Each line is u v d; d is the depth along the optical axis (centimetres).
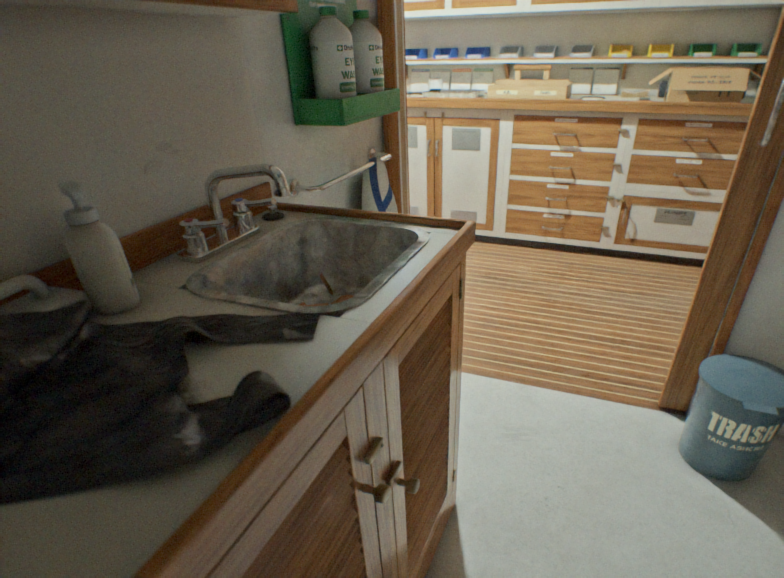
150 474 37.6
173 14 71.9
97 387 47.3
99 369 49.1
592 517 124.2
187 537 31.2
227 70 83.9
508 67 289.1
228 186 89.6
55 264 62.2
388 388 65.2
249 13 75.3
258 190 96.3
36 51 56.0
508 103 250.6
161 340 53.2
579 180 260.3
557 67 283.3
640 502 127.8
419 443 87.0
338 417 52.4
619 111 233.9
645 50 263.5
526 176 269.5
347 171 130.2
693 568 110.9
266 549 44.8
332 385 46.1
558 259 275.5
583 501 128.7
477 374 180.8
